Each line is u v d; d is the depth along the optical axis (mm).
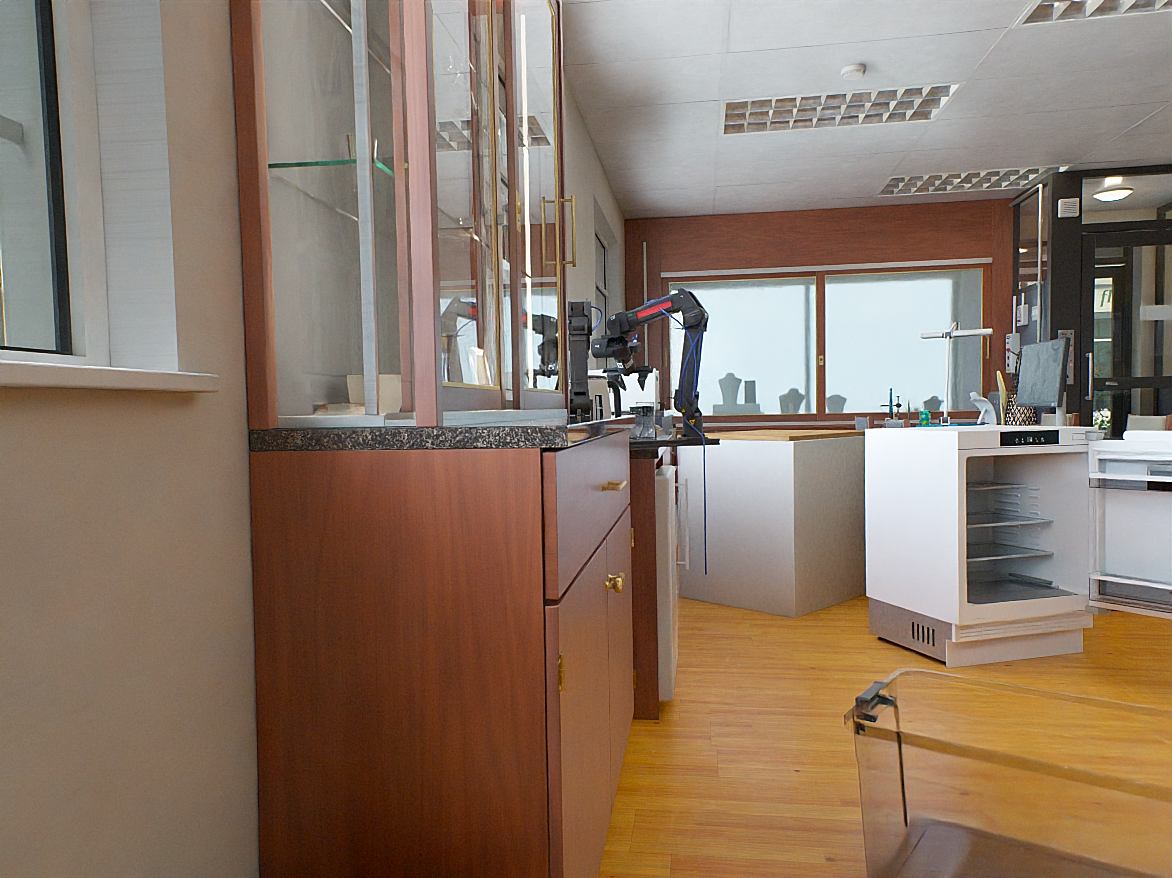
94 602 912
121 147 1055
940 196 6805
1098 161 5957
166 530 1031
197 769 1091
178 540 1054
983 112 4863
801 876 1721
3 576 797
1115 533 3041
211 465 1125
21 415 819
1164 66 4297
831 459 3948
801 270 7145
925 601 3117
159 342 1059
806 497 3802
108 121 1056
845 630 3545
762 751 2329
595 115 4743
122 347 1066
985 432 2976
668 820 1954
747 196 6637
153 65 1045
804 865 1761
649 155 5502
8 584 803
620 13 3533
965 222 6961
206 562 1112
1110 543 3055
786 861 1776
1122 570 3029
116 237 1061
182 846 1061
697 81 4280
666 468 2884
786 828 1911
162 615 1023
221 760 1144
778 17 3605
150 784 1001
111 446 939
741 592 3939
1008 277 6935
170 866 1038
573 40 3780
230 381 1172
